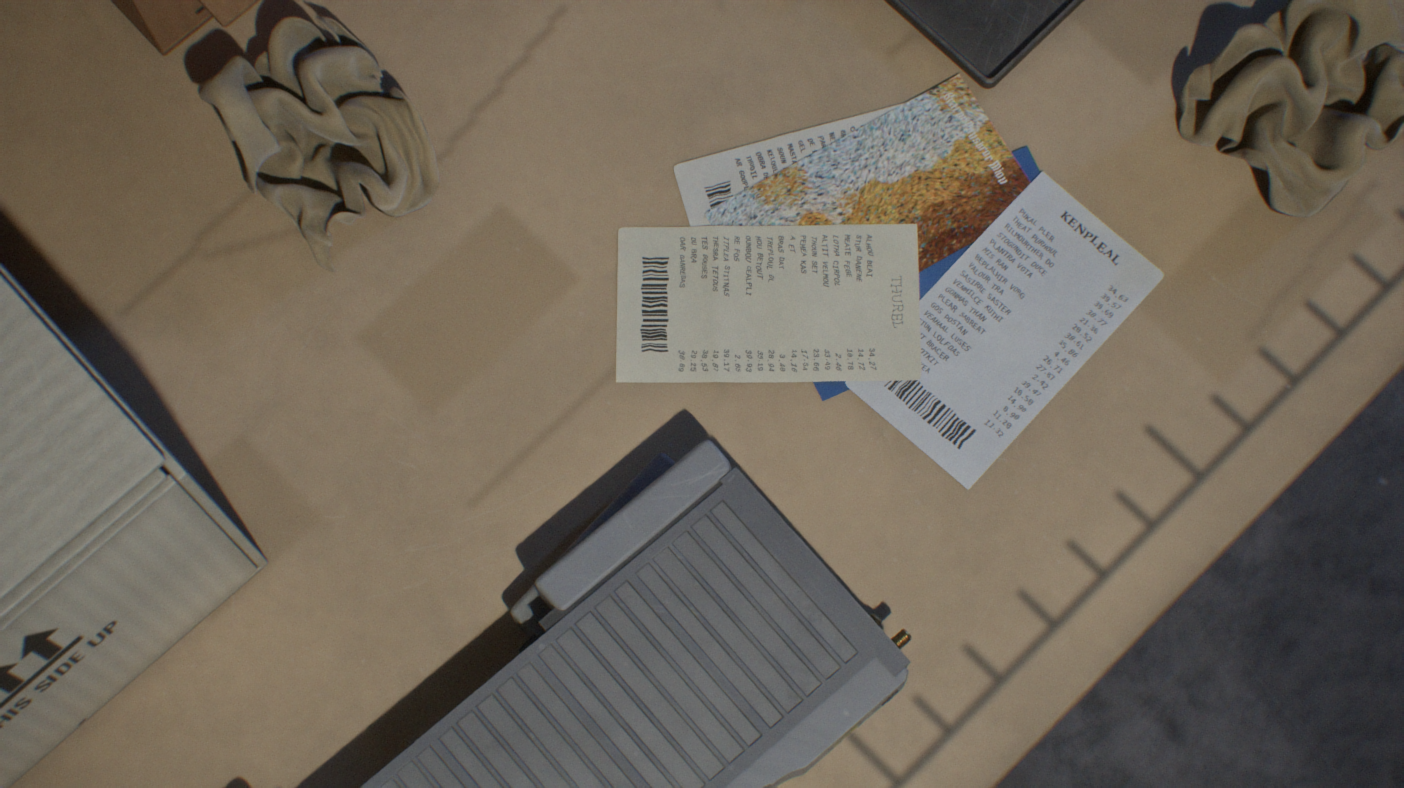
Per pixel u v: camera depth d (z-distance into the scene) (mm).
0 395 691
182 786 802
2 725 746
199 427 836
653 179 861
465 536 826
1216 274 852
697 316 846
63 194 859
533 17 878
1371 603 1691
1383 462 1719
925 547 825
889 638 777
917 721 808
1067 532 826
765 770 765
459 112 868
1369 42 837
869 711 771
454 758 766
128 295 849
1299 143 863
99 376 701
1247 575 1697
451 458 833
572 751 767
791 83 871
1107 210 858
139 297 849
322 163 854
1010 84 871
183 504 711
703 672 774
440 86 871
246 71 835
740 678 774
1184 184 861
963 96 868
